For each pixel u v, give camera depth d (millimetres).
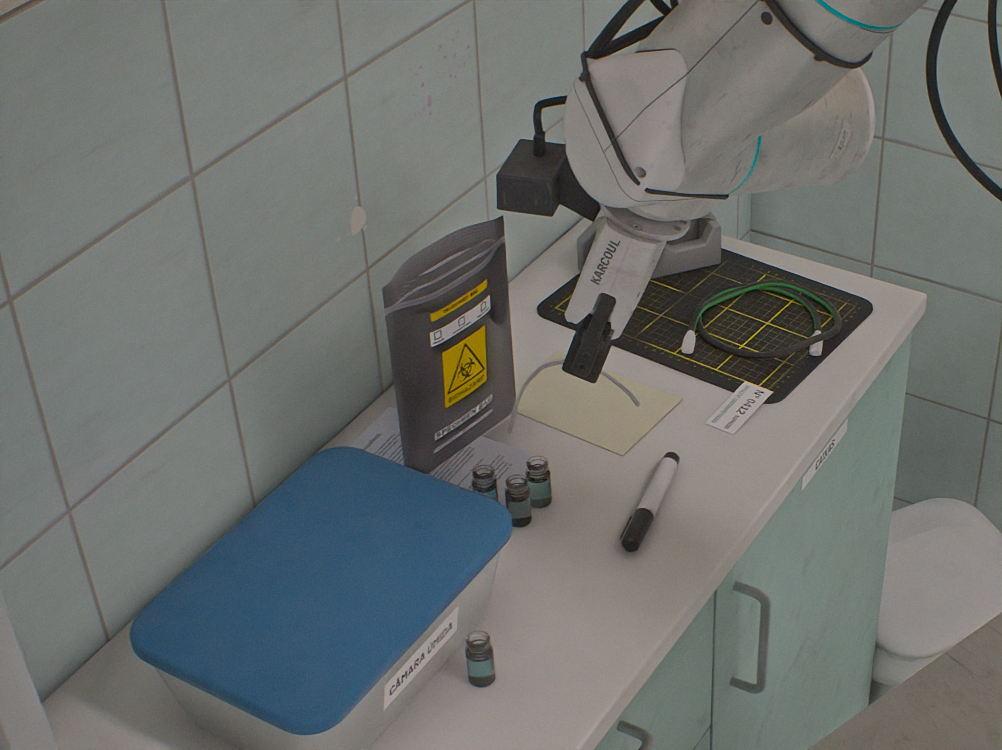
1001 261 2180
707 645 1486
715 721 1579
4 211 1086
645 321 1700
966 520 2248
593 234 1740
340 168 1433
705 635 1472
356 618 1214
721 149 1012
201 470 1384
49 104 1093
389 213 1525
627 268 1255
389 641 1195
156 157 1212
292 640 1194
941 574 2156
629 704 1351
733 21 940
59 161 1120
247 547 1273
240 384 1398
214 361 1355
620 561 1415
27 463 1184
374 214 1503
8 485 1171
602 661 1320
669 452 1512
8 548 1190
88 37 1106
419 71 1495
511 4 1599
